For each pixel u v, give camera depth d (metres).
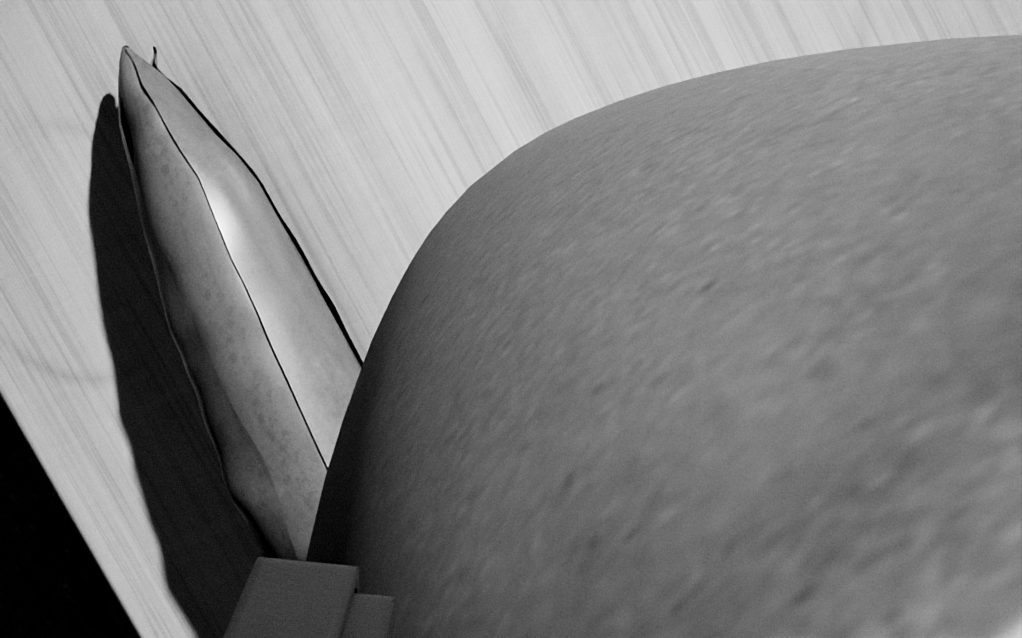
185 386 0.415
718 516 0.087
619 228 0.131
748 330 0.101
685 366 0.103
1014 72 0.121
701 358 0.102
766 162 0.124
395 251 0.387
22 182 0.414
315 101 0.382
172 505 0.426
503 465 0.113
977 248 0.093
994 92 0.117
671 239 0.121
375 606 0.093
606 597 0.090
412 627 0.110
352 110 0.380
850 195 0.109
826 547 0.079
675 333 0.107
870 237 0.102
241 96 0.388
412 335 0.160
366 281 0.391
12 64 0.405
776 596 0.079
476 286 0.150
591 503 0.099
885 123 0.120
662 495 0.093
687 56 0.352
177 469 0.423
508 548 0.104
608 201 0.140
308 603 0.089
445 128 0.374
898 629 0.071
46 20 0.399
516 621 0.097
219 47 0.386
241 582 0.426
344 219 0.388
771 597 0.079
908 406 0.083
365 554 0.129
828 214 0.108
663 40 0.353
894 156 0.112
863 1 0.338
